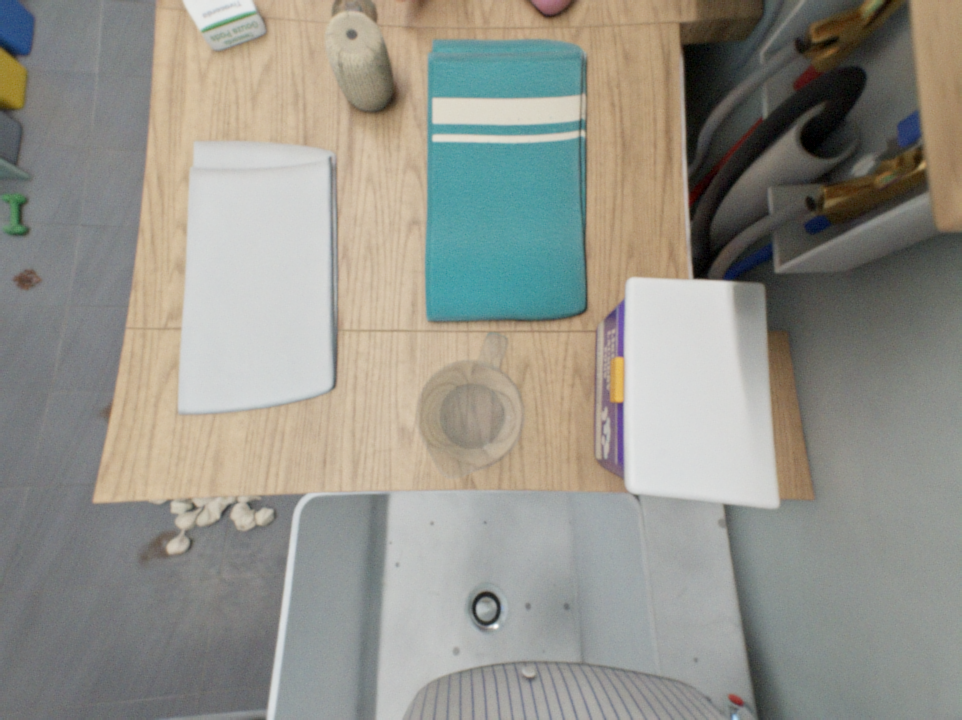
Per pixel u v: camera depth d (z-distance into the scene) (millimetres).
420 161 498
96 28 1660
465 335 461
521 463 437
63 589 1335
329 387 447
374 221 484
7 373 1441
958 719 336
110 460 436
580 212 471
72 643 1310
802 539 456
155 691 1288
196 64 514
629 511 579
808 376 442
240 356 447
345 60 441
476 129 480
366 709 790
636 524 559
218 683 1291
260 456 437
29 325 1469
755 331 343
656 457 325
